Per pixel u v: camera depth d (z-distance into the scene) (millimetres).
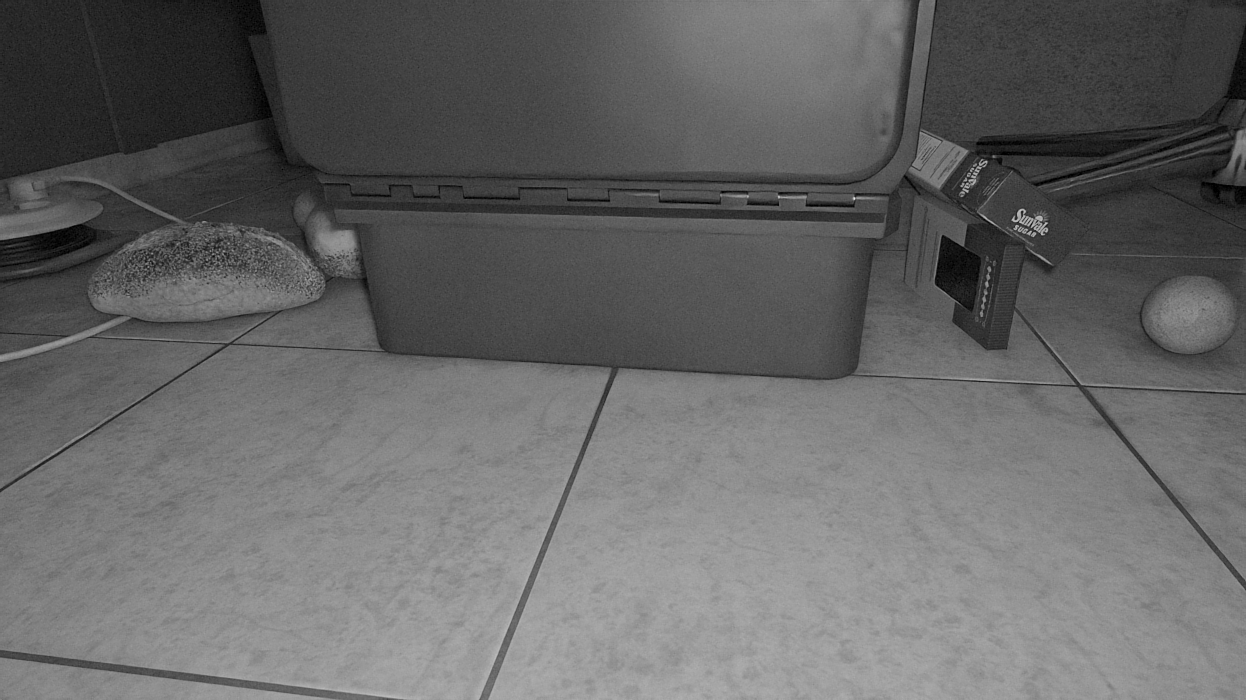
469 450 488
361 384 578
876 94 431
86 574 386
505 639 342
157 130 1350
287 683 322
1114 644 331
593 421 521
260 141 1603
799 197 499
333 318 704
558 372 590
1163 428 495
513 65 460
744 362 570
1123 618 344
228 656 335
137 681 323
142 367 614
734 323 559
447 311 598
